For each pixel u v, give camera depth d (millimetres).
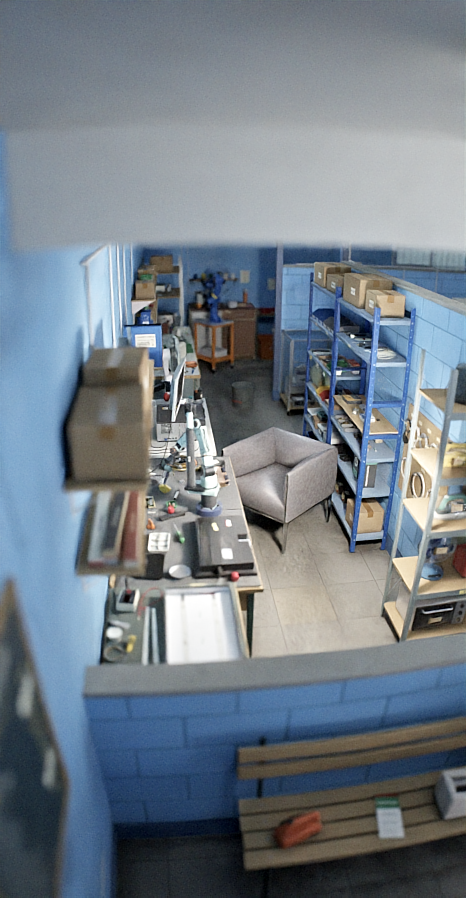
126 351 2345
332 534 4800
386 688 2030
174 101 901
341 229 1277
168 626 2544
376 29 464
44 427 1581
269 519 5035
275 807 2086
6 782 925
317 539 4734
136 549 2028
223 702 1971
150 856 2261
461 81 638
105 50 553
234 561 3015
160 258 7784
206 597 2738
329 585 4165
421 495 3845
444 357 3436
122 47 545
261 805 2097
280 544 4675
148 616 2616
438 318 3478
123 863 2221
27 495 1355
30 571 1335
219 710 1989
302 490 4439
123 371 2150
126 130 1144
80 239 1235
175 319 8686
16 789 975
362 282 4068
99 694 1886
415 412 3178
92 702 1919
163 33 500
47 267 1642
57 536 1690
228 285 9670
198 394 5396
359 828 1973
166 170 1190
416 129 1130
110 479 1846
